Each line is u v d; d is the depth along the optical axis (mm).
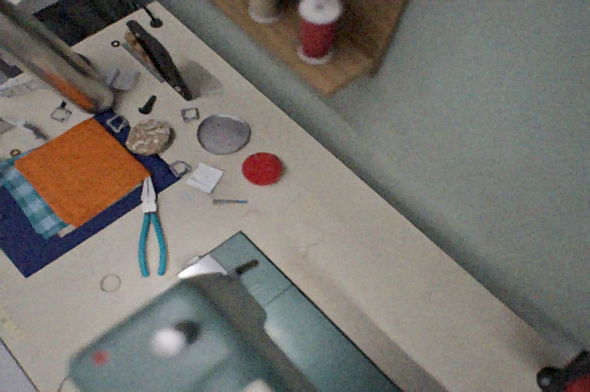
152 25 630
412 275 505
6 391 1140
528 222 336
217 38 609
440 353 475
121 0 677
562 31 187
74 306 496
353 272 506
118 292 501
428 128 342
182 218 531
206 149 551
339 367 466
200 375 214
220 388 215
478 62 240
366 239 520
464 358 473
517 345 477
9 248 517
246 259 508
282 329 480
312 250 516
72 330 487
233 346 220
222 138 565
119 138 567
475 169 335
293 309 488
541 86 219
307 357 470
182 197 541
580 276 341
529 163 276
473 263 513
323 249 516
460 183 374
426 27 251
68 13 1338
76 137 546
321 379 462
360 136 474
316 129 583
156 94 593
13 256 514
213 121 577
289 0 328
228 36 562
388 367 470
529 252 376
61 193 528
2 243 519
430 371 468
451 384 464
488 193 349
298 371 279
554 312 440
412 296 496
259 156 522
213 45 656
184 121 573
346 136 510
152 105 587
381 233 522
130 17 639
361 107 411
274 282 498
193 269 504
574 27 182
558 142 241
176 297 228
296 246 518
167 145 566
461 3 217
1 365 1161
